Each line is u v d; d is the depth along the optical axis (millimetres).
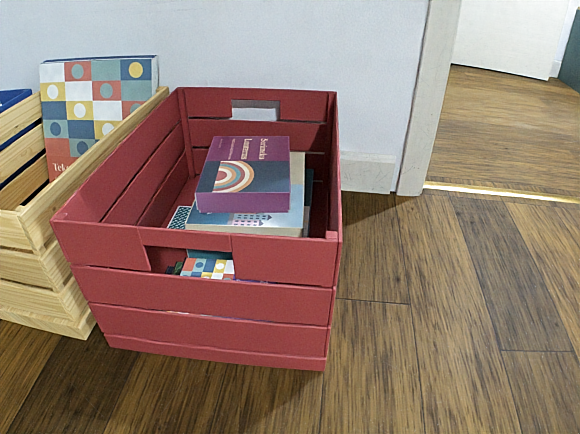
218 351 569
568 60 1953
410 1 712
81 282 502
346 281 734
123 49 839
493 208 938
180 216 810
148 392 540
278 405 533
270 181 682
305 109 838
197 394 543
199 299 496
